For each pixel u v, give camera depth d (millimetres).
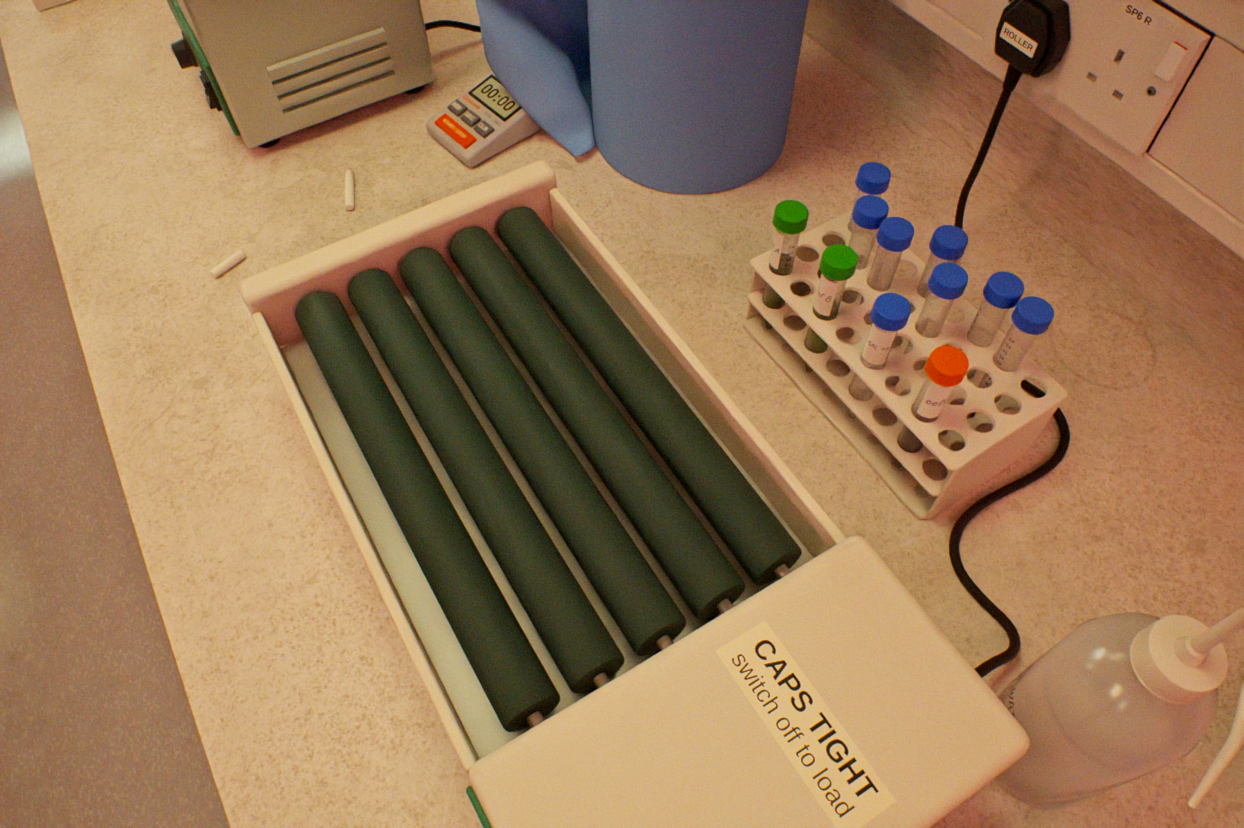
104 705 1395
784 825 373
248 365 656
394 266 602
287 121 780
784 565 467
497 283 569
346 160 789
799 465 600
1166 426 614
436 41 895
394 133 810
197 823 1292
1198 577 548
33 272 1957
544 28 774
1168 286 652
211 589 553
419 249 587
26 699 1400
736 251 717
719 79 659
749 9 615
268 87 747
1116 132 559
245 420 627
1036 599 542
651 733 396
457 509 524
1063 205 706
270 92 751
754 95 683
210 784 1325
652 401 515
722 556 463
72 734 1368
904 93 810
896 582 437
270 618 542
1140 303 681
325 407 568
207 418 629
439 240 607
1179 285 643
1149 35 509
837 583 436
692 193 753
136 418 630
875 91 838
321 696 514
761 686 407
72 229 745
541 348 538
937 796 378
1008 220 735
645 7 620
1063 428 607
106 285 706
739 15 617
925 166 775
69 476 1645
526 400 517
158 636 1462
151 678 1421
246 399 638
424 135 807
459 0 939
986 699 402
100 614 1485
